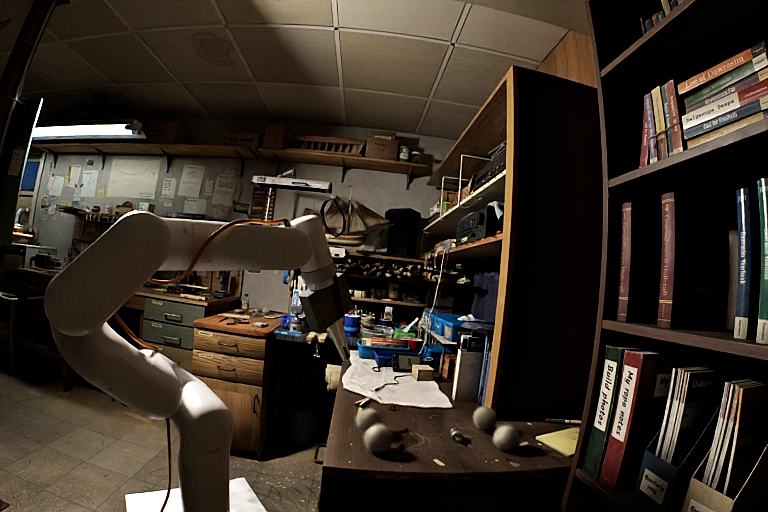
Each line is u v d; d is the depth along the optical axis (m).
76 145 2.377
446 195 2.078
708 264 0.515
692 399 0.435
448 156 1.990
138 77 1.988
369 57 1.776
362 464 0.679
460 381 1.159
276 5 1.372
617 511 0.473
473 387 1.158
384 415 0.975
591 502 0.627
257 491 1.450
